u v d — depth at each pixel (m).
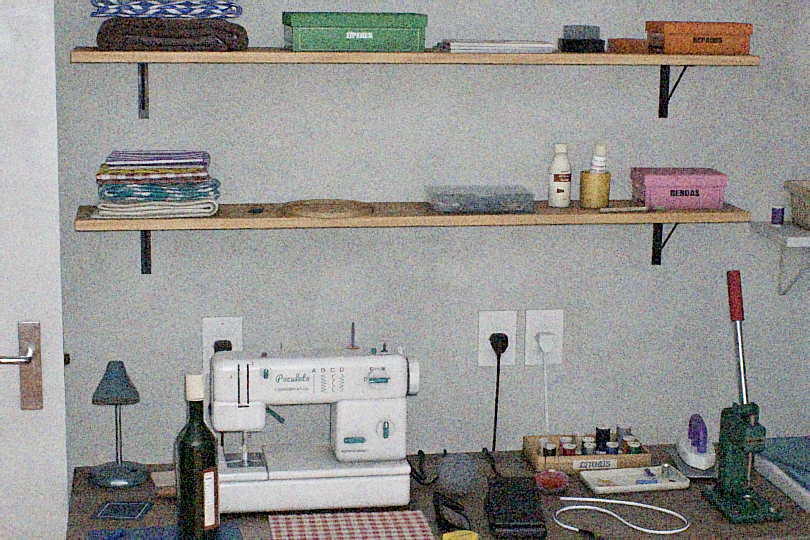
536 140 3.153
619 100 3.166
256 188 3.075
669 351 3.293
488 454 3.160
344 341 3.167
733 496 2.910
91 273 3.052
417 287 3.171
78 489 2.935
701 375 3.316
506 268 3.195
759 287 3.299
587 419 3.291
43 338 2.874
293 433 3.187
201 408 2.613
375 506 2.844
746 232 3.270
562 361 3.256
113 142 3.010
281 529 2.743
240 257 3.097
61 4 2.942
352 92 3.070
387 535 2.723
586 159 3.179
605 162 3.048
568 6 3.110
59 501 2.941
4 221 2.817
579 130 3.164
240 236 3.088
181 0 2.979
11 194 2.810
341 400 2.832
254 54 2.835
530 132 3.147
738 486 2.918
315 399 2.821
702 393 3.325
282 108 3.053
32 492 2.926
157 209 2.875
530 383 3.254
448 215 2.961
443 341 3.203
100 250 3.046
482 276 3.190
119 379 2.843
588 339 3.256
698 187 3.086
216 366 2.783
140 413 3.124
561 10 3.109
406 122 3.100
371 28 2.891
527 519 2.719
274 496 2.803
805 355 3.349
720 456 2.936
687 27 2.999
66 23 2.951
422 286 3.172
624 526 2.785
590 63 2.945
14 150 2.796
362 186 3.110
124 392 2.828
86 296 3.060
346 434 2.839
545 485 2.949
